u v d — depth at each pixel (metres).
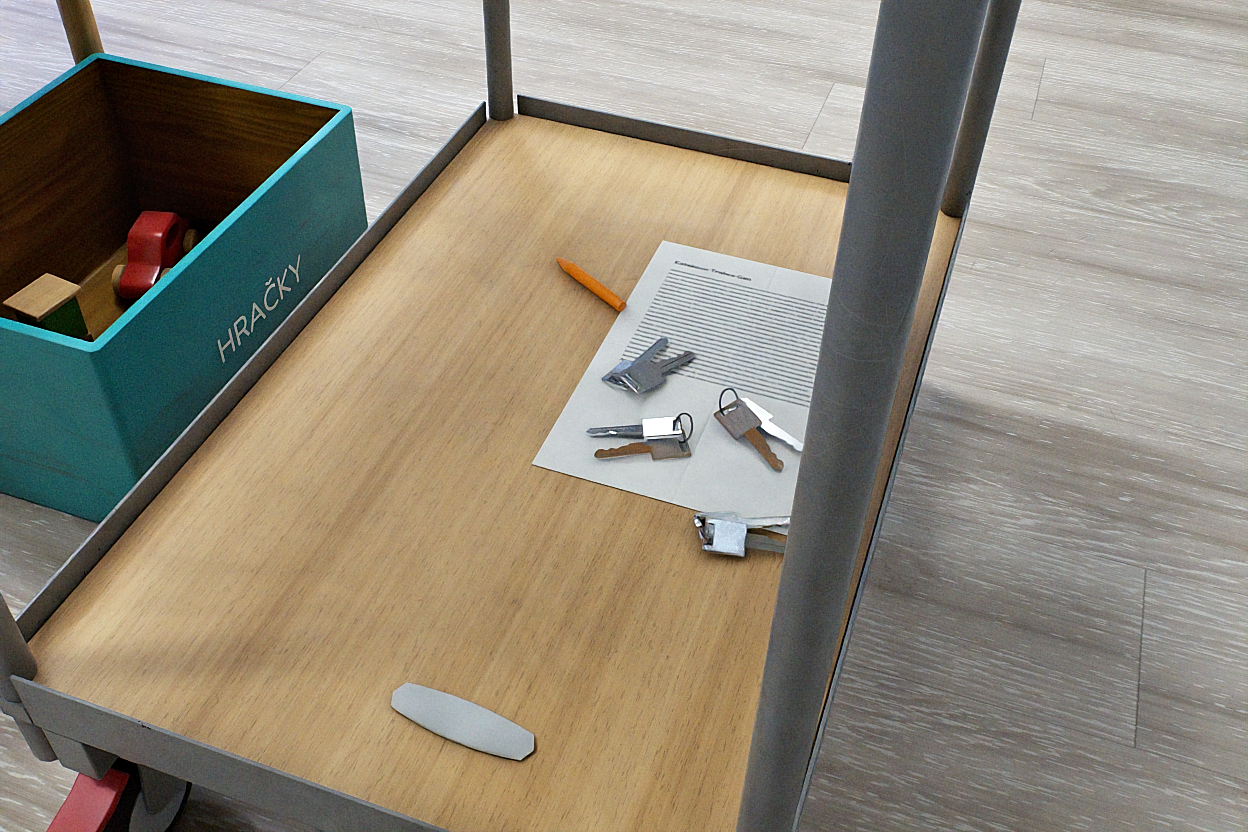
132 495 0.826
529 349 0.976
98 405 0.972
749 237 1.096
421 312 1.006
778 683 0.472
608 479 0.873
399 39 1.782
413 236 1.083
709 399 0.938
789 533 0.426
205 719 0.723
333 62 1.726
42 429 1.022
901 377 0.964
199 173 1.323
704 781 0.703
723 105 1.669
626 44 1.790
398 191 1.494
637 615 0.787
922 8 0.285
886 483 0.879
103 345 0.935
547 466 0.881
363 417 0.914
